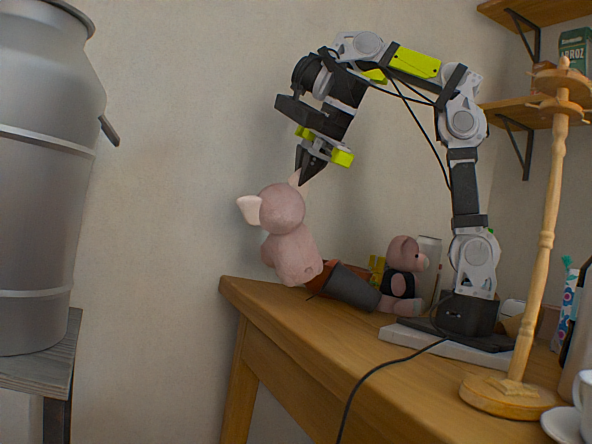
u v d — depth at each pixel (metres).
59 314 0.662
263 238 1.093
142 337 1.006
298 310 0.794
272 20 1.061
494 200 1.313
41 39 0.558
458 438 0.334
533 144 1.196
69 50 0.605
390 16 1.175
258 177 1.078
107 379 0.980
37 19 0.571
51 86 0.558
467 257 0.677
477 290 0.672
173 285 1.025
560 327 0.747
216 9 1.011
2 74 0.503
